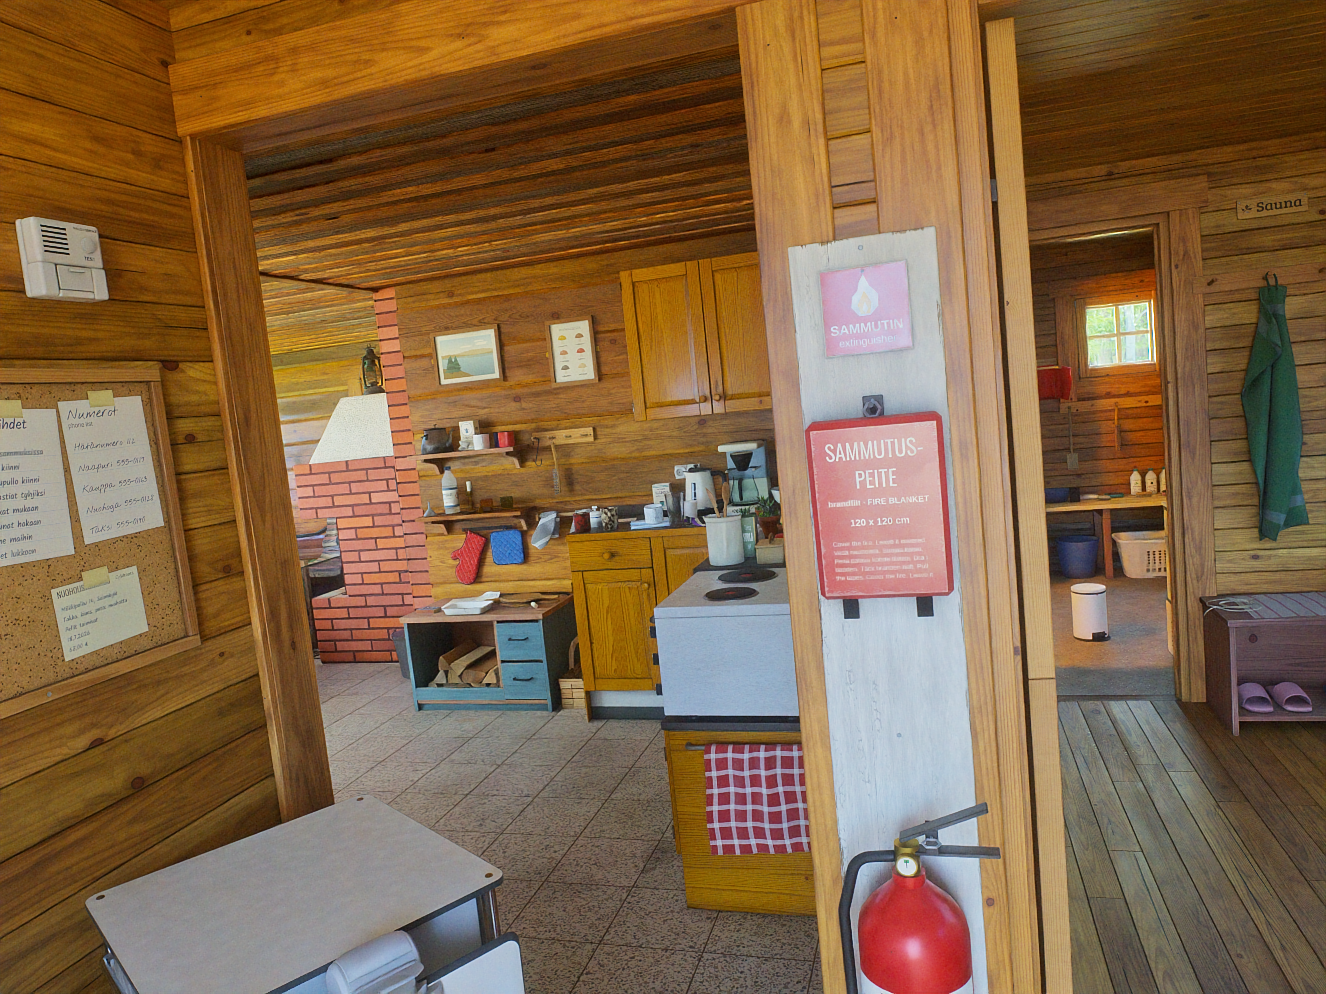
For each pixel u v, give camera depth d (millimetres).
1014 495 1448
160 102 1574
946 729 1335
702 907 2696
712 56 2102
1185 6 2079
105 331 1438
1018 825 1353
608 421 4818
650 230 4172
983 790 1344
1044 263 6438
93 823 1358
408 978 1048
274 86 1536
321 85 1510
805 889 2596
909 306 1275
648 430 4761
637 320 4374
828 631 1368
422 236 3779
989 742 1333
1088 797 3142
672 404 4375
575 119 2482
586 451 4875
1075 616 4917
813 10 1280
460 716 4703
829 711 1383
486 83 1506
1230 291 3660
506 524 5065
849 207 1317
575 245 4397
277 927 1178
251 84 1549
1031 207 3812
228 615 1646
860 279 1289
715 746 2582
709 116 2555
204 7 1583
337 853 1371
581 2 1368
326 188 2886
